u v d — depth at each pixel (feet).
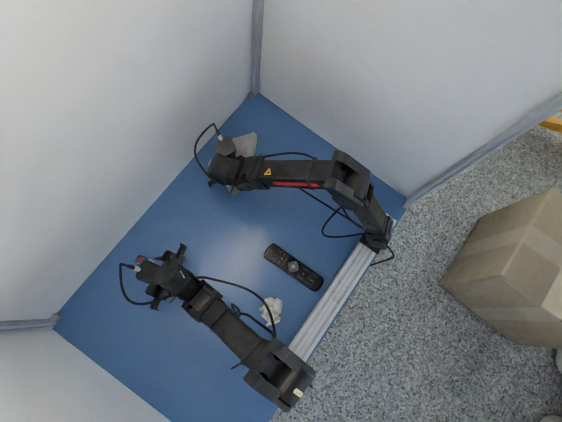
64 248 2.740
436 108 2.684
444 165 3.152
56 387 2.450
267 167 2.791
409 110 2.870
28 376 2.341
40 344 2.856
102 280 3.428
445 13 2.069
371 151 3.659
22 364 2.421
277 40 3.149
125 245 3.526
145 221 3.601
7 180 1.856
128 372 3.272
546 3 1.732
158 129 2.837
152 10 1.985
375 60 2.666
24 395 2.134
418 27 2.242
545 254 5.109
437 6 2.064
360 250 3.697
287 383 2.081
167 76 2.496
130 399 3.062
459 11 2.012
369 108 3.143
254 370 1.994
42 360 2.650
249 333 2.182
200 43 2.589
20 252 2.314
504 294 5.288
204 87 3.054
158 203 3.658
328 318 3.499
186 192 3.716
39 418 2.039
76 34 1.668
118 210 3.108
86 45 1.755
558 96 2.034
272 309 3.494
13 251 2.248
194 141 3.574
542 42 1.882
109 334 3.327
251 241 3.675
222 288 3.536
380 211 3.020
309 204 3.836
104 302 3.386
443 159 3.096
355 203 2.542
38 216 2.246
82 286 3.396
